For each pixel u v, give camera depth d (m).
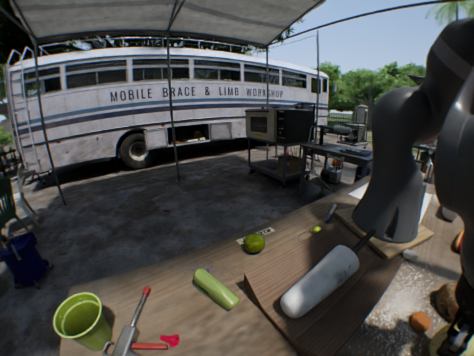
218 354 0.242
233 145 6.370
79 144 3.082
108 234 1.744
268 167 3.185
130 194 2.735
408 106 0.357
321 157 4.664
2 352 0.395
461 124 0.105
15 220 1.750
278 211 2.226
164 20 2.175
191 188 2.941
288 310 0.277
